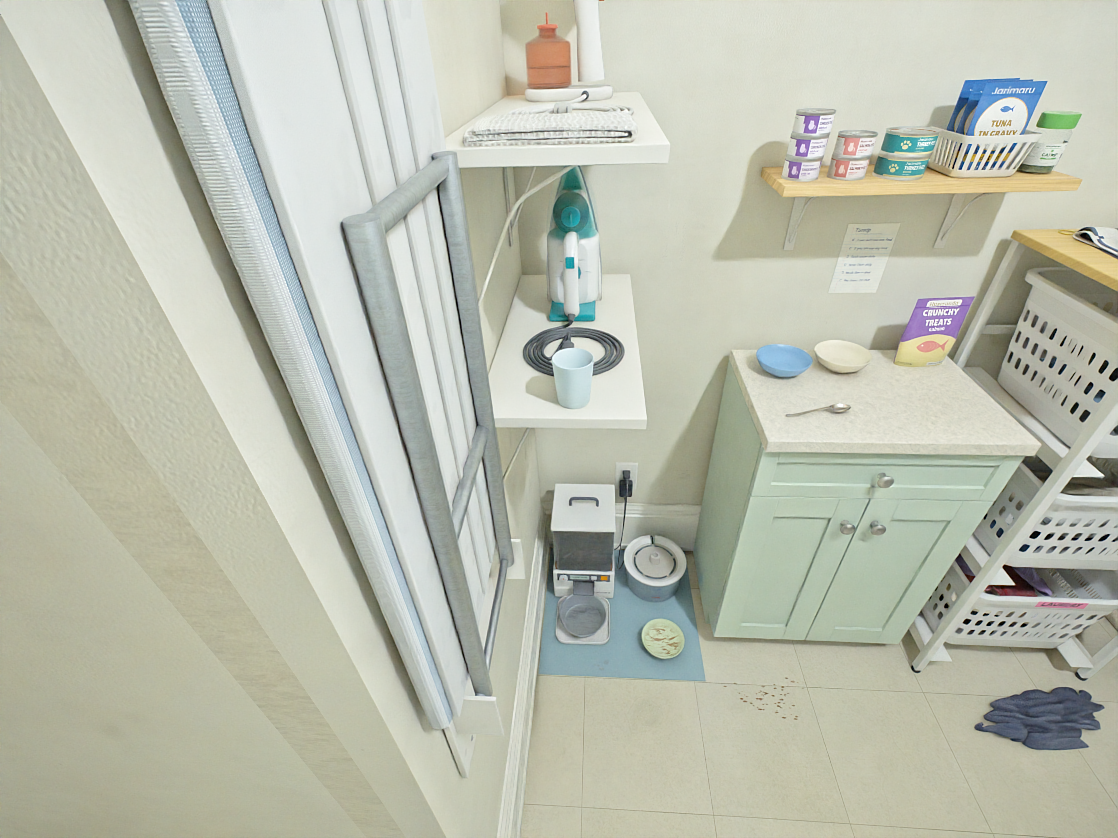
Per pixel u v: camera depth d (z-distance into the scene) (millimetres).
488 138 555
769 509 1155
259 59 223
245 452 274
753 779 1251
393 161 362
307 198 260
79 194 194
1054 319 1063
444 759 647
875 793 1222
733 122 1035
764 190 1108
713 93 1008
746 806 1208
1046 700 1347
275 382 299
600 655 1506
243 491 289
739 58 973
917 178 949
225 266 259
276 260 249
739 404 1227
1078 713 1317
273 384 297
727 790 1234
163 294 222
